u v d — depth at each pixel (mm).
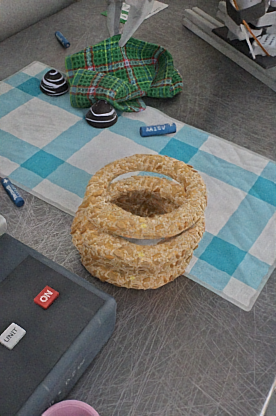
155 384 386
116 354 402
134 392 380
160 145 604
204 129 636
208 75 735
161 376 391
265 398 384
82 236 426
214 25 804
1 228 361
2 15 762
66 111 638
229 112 669
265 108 683
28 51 745
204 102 682
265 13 685
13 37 773
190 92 697
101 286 449
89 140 600
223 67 756
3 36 786
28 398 303
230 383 391
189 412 372
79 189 537
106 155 582
